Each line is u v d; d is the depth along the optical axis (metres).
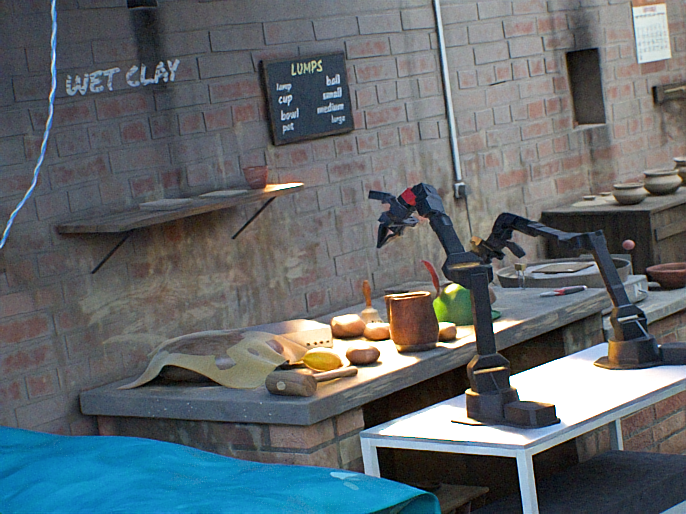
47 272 5.020
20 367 4.936
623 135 7.705
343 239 6.114
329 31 6.054
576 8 7.383
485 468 6.081
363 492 3.783
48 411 5.020
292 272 5.888
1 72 4.886
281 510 3.529
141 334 5.317
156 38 5.371
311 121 5.948
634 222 6.975
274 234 5.818
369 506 3.734
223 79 5.623
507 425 4.732
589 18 7.470
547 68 7.196
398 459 6.245
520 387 5.172
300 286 5.926
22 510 3.840
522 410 4.696
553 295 5.964
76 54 5.111
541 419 4.689
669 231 7.044
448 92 6.606
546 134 7.190
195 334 5.169
